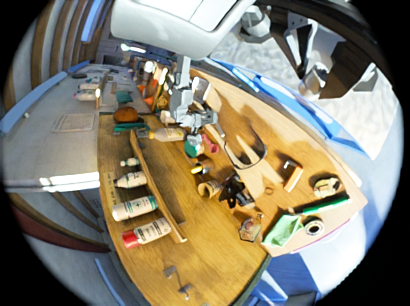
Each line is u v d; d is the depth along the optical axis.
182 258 0.262
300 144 0.293
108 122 0.673
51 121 0.391
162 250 0.265
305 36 0.055
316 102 0.261
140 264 0.191
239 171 0.473
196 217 0.434
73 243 0.522
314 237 0.195
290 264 0.651
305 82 0.090
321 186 0.215
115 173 0.433
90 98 0.688
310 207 0.238
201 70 0.652
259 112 0.398
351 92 0.149
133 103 1.132
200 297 0.134
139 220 0.326
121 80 1.667
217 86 0.531
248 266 0.267
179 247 0.297
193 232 0.369
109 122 0.679
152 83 1.060
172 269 0.212
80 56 1.591
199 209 0.474
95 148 0.500
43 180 0.185
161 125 0.942
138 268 0.175
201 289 0.164
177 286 0.160
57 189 0.259
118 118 0.675
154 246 0.267
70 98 0.673
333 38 0.136
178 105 0.325
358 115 0.140
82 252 0.659
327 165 0.219
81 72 1.319
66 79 0.890
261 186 0.398
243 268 0.258
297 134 0.300
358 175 0.361
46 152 0.264
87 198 1.882
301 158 0.290
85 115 0.628
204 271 0.233
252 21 0.302
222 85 0.510
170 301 0.101
